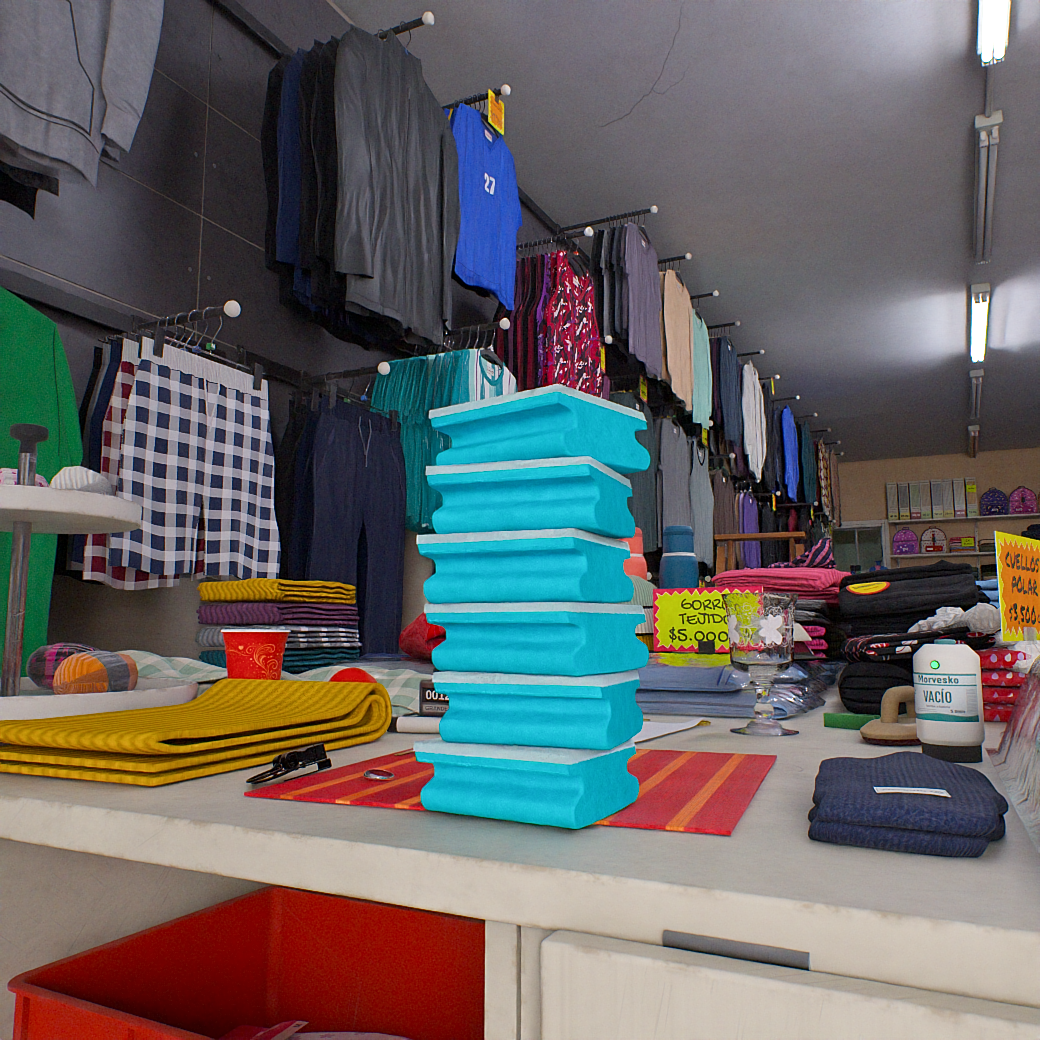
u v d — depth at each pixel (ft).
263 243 7.742
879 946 1.125
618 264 12.253
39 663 3.438
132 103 5.264
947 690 2.443
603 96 10.417
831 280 15.860
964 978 1.080
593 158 11.783
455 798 1.664
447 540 1.707
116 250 6.355
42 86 4.745
